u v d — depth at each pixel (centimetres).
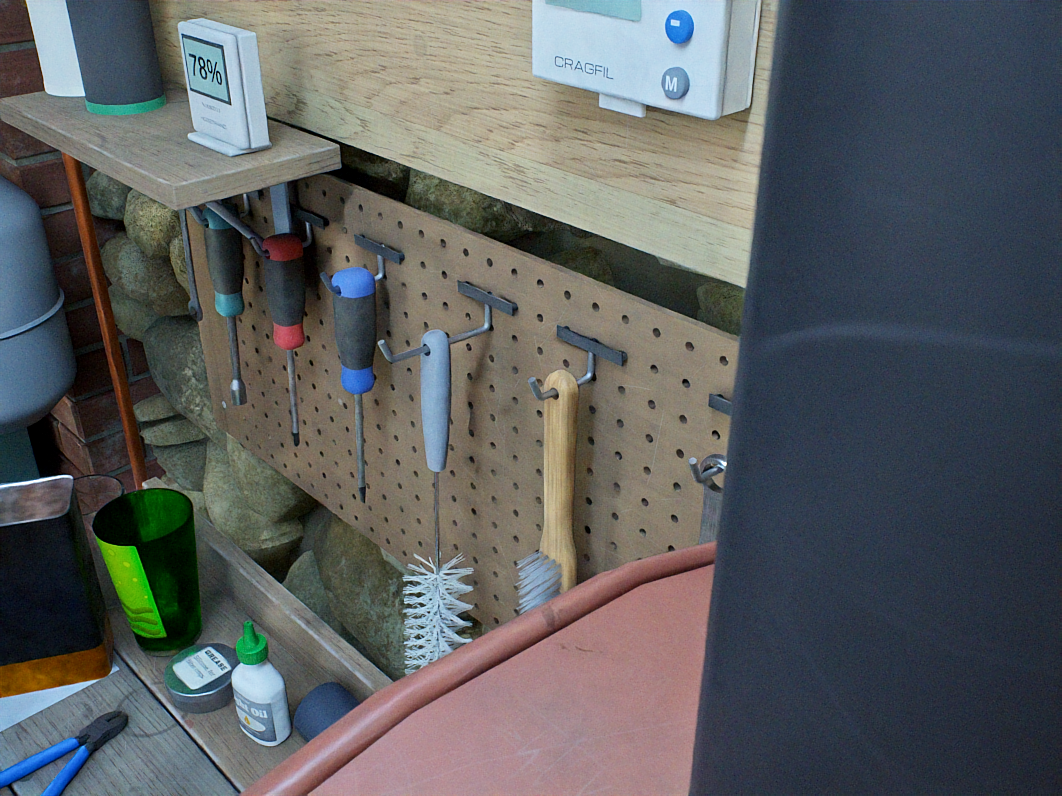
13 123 89.8
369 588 120.5
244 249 100.4
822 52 7.7
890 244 7.5
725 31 48.4
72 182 107.5
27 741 93.4
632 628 26.3
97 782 89.5
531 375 74.9
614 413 69.8
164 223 126.5
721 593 11.0
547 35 56.1
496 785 21.3
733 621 10.7
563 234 82.1
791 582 9.4
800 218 8.4
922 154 7.1
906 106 7.0
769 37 50.2
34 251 120.5
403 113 73.0
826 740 9.7
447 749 22.1
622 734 22.9
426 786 21.4
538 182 65.5
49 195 135.3
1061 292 6.7
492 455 82.0
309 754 21.8
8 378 121.6
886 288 7.6
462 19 65.3
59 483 94.8
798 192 8.3
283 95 83.4
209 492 142.2
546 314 71.3
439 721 22.8
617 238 62.2
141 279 136.3
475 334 75.2
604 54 53.7
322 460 104.0
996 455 7.4
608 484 72.8
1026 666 8.1
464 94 67.6
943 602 8.2
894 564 8.4
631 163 59.4
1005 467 7.4
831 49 7.6
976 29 6.5
